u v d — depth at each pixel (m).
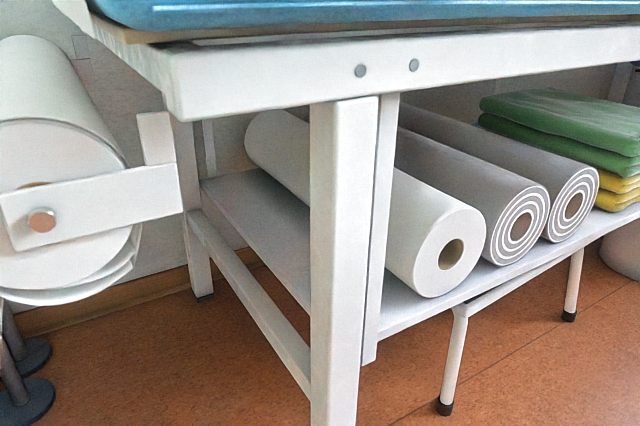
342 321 0.416
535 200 0.591
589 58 0.456
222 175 0.897
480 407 0.750
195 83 0.258
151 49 0.284
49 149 0.267
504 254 0.605
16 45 0.527
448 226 0.511
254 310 0.628
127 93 0.819
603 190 0.773
